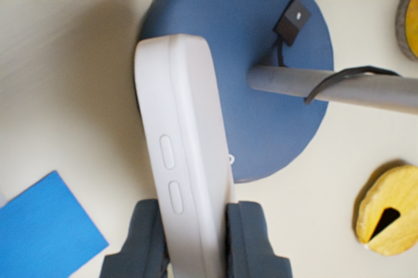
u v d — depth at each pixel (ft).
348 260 1.065
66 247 0.761
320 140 0.969
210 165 0.435
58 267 0.761
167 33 0.726
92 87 0.742
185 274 0.412
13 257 0.726
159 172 0.399
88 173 0.762
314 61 0.857
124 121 0.775
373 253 1.098
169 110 0.388
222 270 0.415
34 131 0.714
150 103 0.389
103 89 0.750
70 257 0.767
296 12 0.808
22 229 0.725
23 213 0.722
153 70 0.387
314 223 1.000
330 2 0.922
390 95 0.523
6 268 0.724
